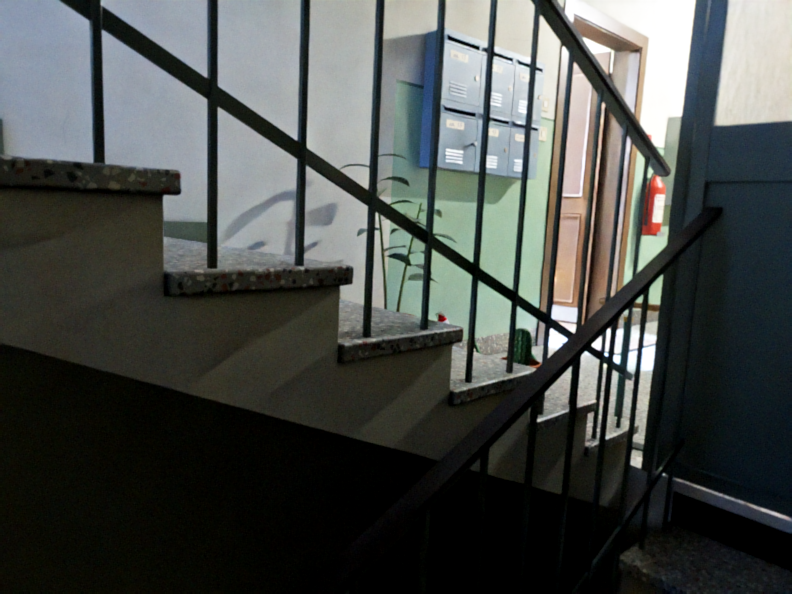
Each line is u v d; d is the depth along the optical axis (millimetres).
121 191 762
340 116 2496
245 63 2177
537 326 3738
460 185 3066
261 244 2327
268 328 951
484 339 3388
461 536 3505
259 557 2532
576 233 4533
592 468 1796
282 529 2595
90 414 1980
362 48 2524
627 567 1646
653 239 4698
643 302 1502
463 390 1297
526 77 3115
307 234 2467
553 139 3567
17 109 1722
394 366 1158
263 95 2244
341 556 930
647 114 4338
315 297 1005
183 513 2262
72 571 2012
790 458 1629
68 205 731
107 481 2049
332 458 2734
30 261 712
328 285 1007
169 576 2259
